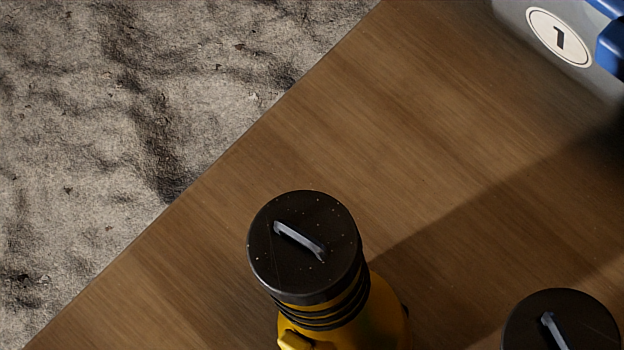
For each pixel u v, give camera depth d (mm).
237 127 1426
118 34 1478
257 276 444
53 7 1499
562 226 582
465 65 612
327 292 442
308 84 618
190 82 1449
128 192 1417
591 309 427
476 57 612
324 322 474
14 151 1448
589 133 594
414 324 576
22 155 1446
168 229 604
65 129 1449
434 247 586
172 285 595
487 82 608
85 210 1416
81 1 1497
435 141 602
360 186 599
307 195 451
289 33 1453
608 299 570
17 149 1449
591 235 579
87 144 1441
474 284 579
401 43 619
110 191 1420
